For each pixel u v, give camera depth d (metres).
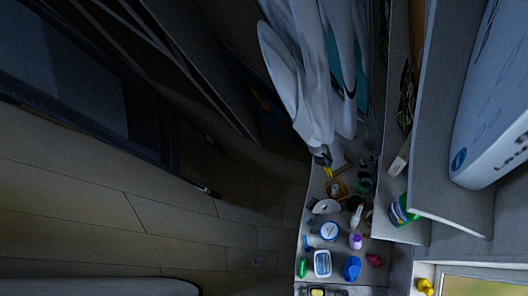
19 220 1.149
